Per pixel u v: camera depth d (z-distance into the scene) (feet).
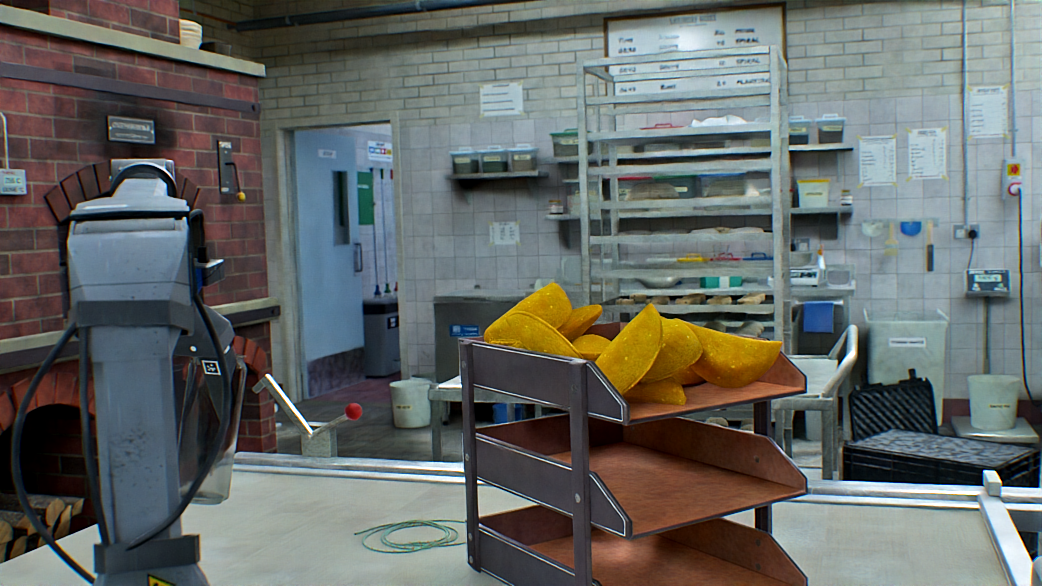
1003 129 19.290
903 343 18.120
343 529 4.752
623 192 20.957
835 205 20.392
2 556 10.613
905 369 18.171
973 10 19.281
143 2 12.680
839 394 20.672
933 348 17.990
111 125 12.000
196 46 14.233
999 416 18.112
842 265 20.321
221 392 3.599
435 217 23.129
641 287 20.146
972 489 4.848
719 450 4.064
